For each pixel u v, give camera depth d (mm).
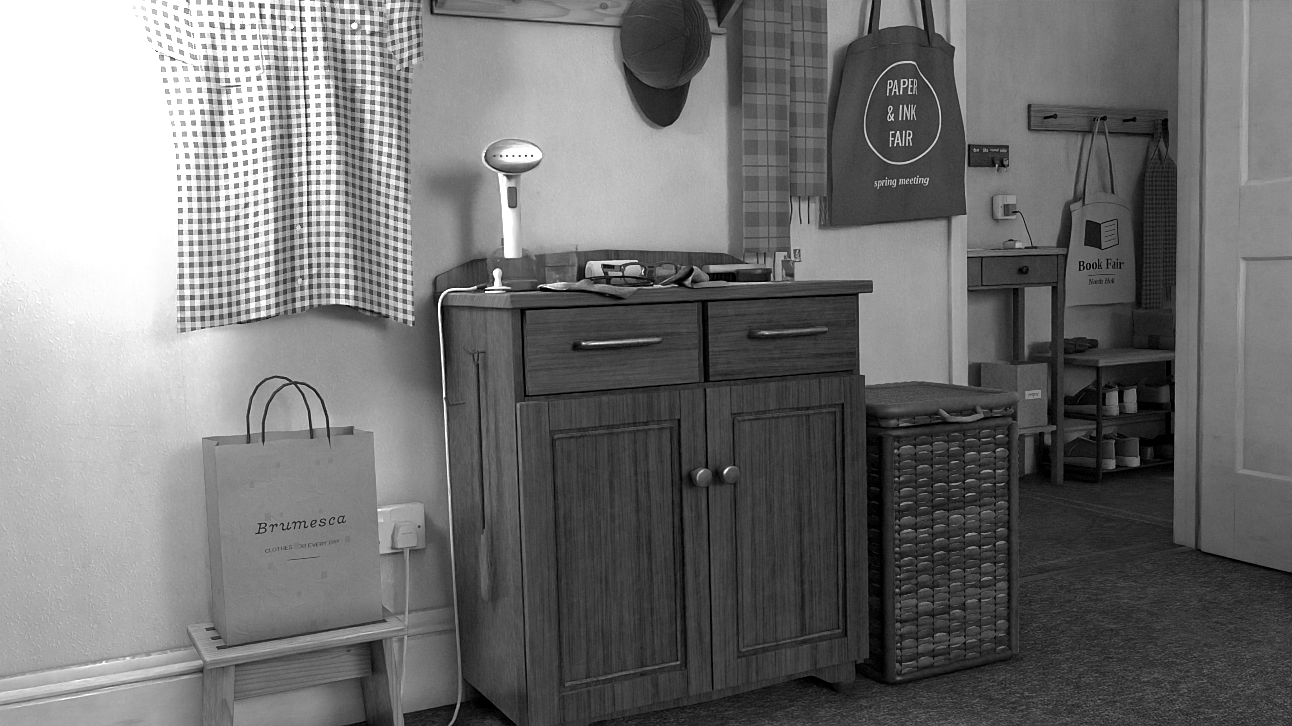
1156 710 2209
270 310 2057
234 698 2029
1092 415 4477
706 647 2154
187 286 2004
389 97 2131
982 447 2439
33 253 1986
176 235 2083
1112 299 4755
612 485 2056
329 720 2241
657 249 2509
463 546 2271
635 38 2369
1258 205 3104
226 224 2033
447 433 2234
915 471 2365
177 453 2108
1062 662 2484
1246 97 3123
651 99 2447
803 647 2251
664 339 2077
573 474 2021
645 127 2477
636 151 2471
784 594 2233
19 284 1979
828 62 2670
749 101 2518
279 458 1988
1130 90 4787
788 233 2579
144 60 2042
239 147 2031
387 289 2173
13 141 1961
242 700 2167
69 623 2049
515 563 2024
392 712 2062
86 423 2039
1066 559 3321
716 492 2142
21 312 1984
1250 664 2438
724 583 2162
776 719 2220
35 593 2022
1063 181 4658
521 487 1980
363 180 2137
